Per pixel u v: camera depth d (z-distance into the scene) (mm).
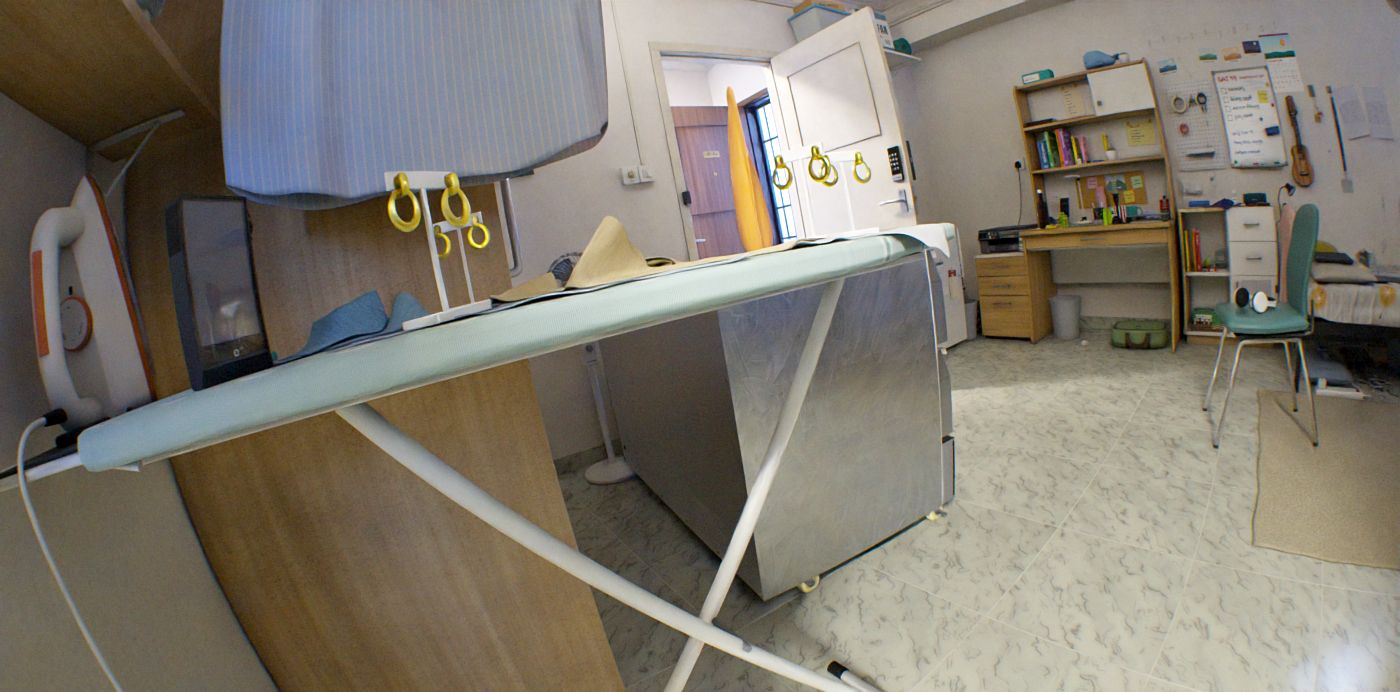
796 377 653
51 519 191
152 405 208
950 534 1323
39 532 122
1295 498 677
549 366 2396
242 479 541
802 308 1128
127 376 267
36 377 210
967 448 1821
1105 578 895
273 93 385
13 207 166
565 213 2393
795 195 3150
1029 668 758
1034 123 2772
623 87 2493
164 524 419
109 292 255
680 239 2703
